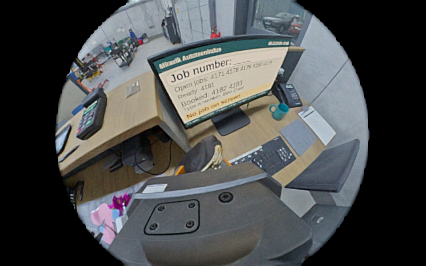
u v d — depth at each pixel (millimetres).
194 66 234
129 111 213
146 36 5735
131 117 202
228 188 53
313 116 560
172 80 239
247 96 456
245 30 1010
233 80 335
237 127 544
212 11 1042
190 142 534
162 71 207
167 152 514
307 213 767
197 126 582
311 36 395
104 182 436
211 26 1242
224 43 212
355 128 368
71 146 178
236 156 480
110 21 3535
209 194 50
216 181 58
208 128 570
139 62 3319
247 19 886
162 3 3757
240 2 698
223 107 443
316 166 442
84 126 164
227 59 256
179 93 282
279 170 413
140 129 205
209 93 338
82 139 174
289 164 435
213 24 1222
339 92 407
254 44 241
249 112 608
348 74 311
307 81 593
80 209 336
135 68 3015
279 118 539
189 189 53
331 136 474
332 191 258
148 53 3848
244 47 240
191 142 534
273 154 446
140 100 229
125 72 3006
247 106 576
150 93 239
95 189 412
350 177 437
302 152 452
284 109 530
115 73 3226
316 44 398
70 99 768
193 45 190
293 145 476
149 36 5844
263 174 58
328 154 434
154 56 173
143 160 437
